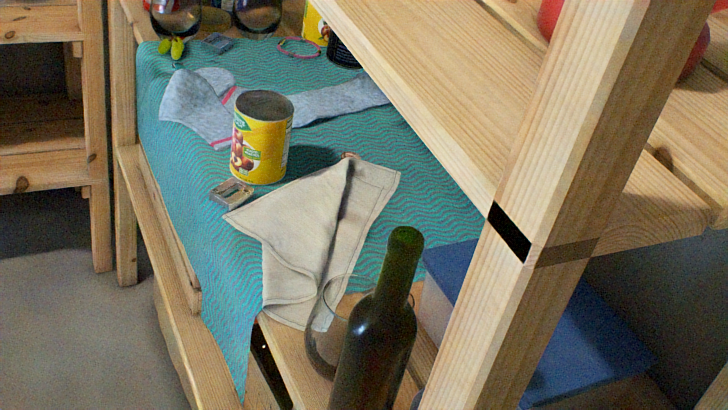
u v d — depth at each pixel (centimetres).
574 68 33.6
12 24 153.9
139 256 206.7
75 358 177.4
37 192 219.7
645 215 41.2
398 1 58.0
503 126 46.0
